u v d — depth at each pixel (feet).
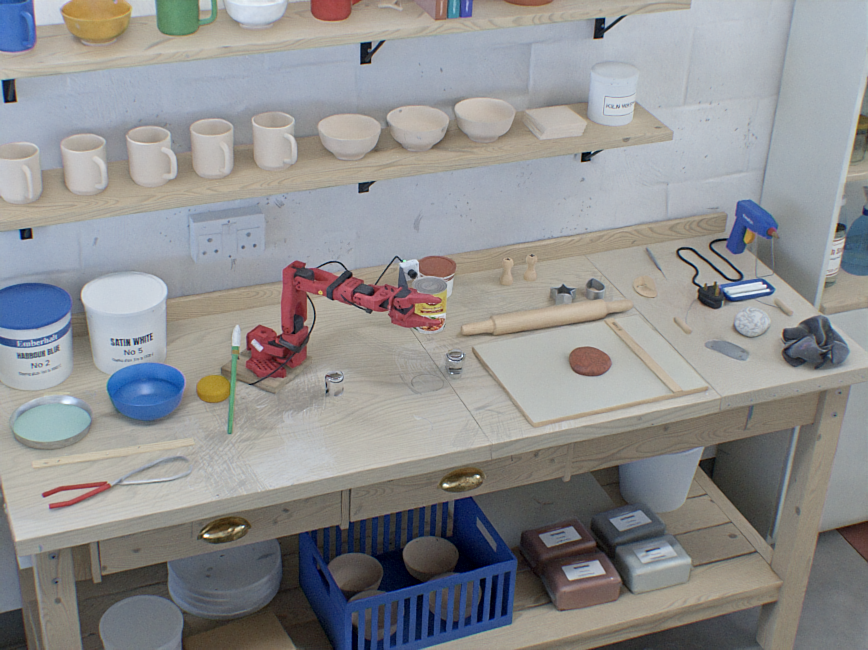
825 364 10.371
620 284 11.226
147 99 9.748
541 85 10.801
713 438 10.431
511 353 10.281
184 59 8.946
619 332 10.533
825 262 11.417
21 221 9.092
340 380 9.706
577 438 9.689
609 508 12.097
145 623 10.074
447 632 10.716
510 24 9.646
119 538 8.867
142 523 8.736
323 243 10.806
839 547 13.067
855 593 12.557
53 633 9.059
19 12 8.619
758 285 11.217
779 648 11.860
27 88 9.419
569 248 11.527
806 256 11.599
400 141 10.052
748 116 11.652
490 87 10.665
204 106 9.911
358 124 10.135
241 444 9.329
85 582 11.165
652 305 10.976
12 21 8.629
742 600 11.437
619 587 11.340
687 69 11.230
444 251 11.247
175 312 10.517
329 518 9.398
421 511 11.367
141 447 9.237
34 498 8.796
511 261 11.075
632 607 11.154
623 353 10.334
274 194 9.646
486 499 12.138
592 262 11.503
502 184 11.129
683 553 11.342
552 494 12.227
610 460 10.165
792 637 11.849
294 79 10.056
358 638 10.380
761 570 11.571
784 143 11.629
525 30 10.524
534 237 11.485
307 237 10.747
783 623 11.712
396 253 11.095
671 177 11.681
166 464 9.125
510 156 10.170
